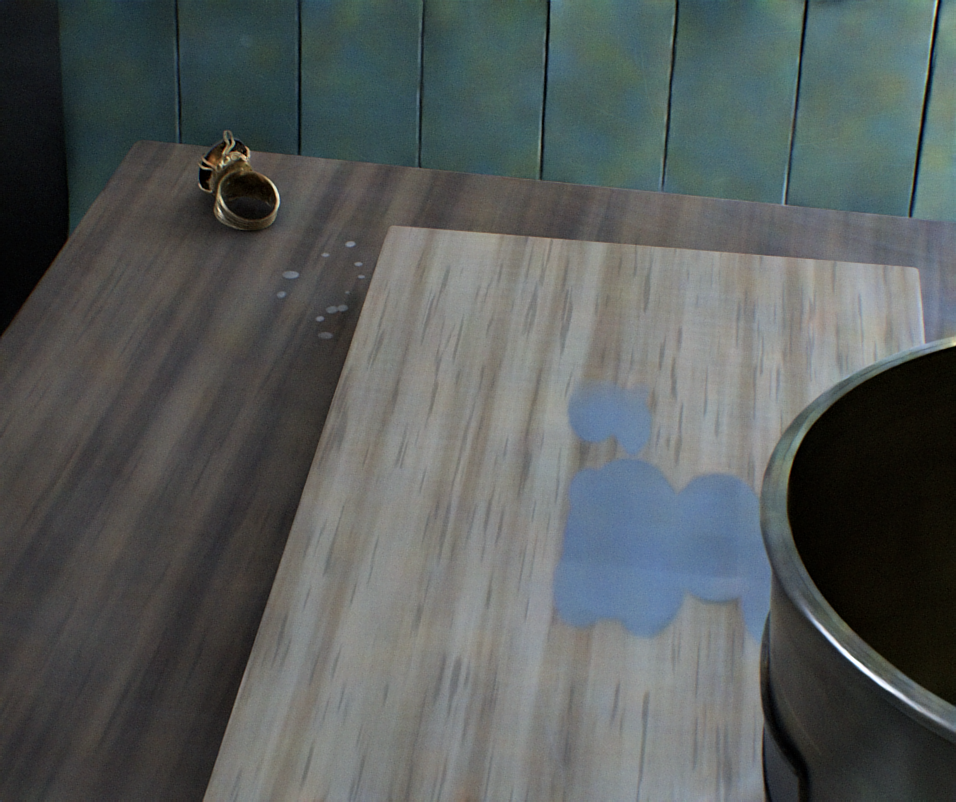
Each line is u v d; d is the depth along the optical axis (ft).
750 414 2.054
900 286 2.261
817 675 0.880
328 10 5.917
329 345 2.255
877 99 5.842
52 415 2.134
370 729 1.677
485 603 1.808
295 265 2.389
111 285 2.342
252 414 2.145
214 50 6.008
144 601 1.900
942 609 1.092
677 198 2.544
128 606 1.893
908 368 1.025
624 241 2.455
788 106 5.880
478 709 1.699
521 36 5.884
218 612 1.890
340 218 2.480
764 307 2.218
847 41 5.781
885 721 0.845
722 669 1.748
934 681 1.102
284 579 1.827
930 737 0.829
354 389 2.070
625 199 2.538
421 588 1.822
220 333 2.268
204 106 6.085
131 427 2.120
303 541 1.871
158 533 1.981
